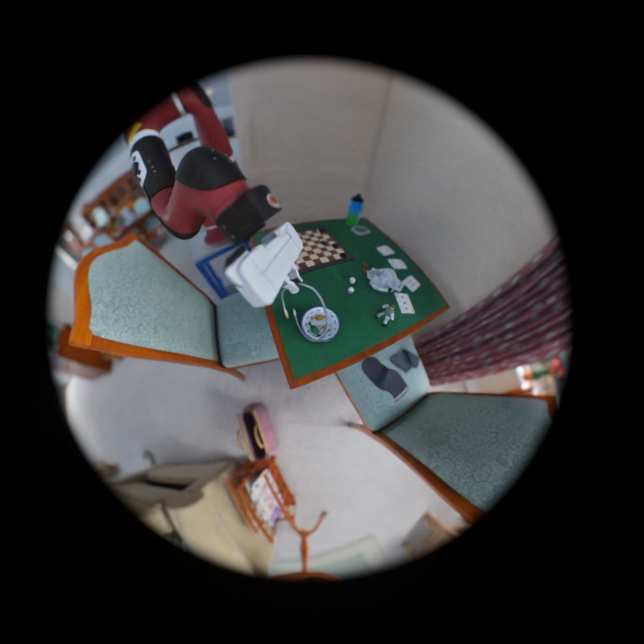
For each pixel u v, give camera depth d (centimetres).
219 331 61.5
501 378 55.3
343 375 57.2
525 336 19.7
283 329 40.8
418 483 54.8
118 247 19.4
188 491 24.8
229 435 75.4
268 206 16.1
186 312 43.9
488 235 29.3
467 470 10.7
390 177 60.6
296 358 37.1
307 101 25.6
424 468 19.3
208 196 13.1
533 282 14.0
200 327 49.7
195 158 9.1
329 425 83.7
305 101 25.5
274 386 95.1
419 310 46.1
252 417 82.6
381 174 64.7
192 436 69.9
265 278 20.4
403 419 46.2
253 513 28.8
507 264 25.5
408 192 56.5
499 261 28.7
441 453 19.5
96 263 12.5
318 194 81.0
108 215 120.5
